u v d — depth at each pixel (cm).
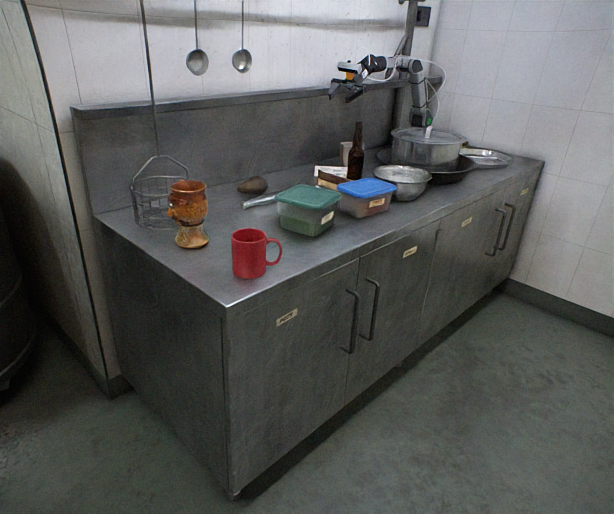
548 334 220.3
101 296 152.6
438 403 176.7
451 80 237.6
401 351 175.5
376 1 196.5
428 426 166.4
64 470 145.3
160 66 139.2
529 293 242.7
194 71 138.5
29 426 159.9
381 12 201.2
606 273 214.0
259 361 112.5
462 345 209.5
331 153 204.4
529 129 218.2
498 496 143.4
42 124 130.7
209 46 148.3
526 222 232.4
